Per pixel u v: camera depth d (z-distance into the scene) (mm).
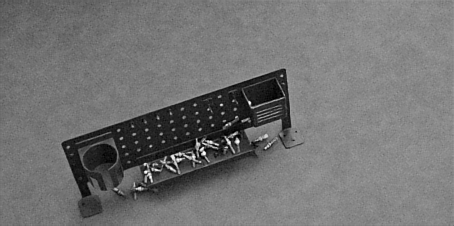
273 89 1968
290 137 2064
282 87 1976
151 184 1949
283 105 1926
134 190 2012
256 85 1943
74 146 1897
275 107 1923
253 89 1948
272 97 1985
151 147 1975
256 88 1949
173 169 1976
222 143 2015
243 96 1942
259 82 1941
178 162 1988
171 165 1993
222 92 1927
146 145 1966
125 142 1938
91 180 1902
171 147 1994
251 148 1999
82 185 1992
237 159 1982
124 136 1925
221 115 1976
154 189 2009
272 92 1974
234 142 2006
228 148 2003
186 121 1954
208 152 2004
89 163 1922
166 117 1925
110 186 1913
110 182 1919
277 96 1977
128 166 1994
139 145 1959
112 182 1918
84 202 2013
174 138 1981
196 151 1994
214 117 1973
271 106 1916
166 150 1996
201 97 1917
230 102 1956
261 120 1959
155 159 2005
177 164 1974
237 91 1940
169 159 2004
